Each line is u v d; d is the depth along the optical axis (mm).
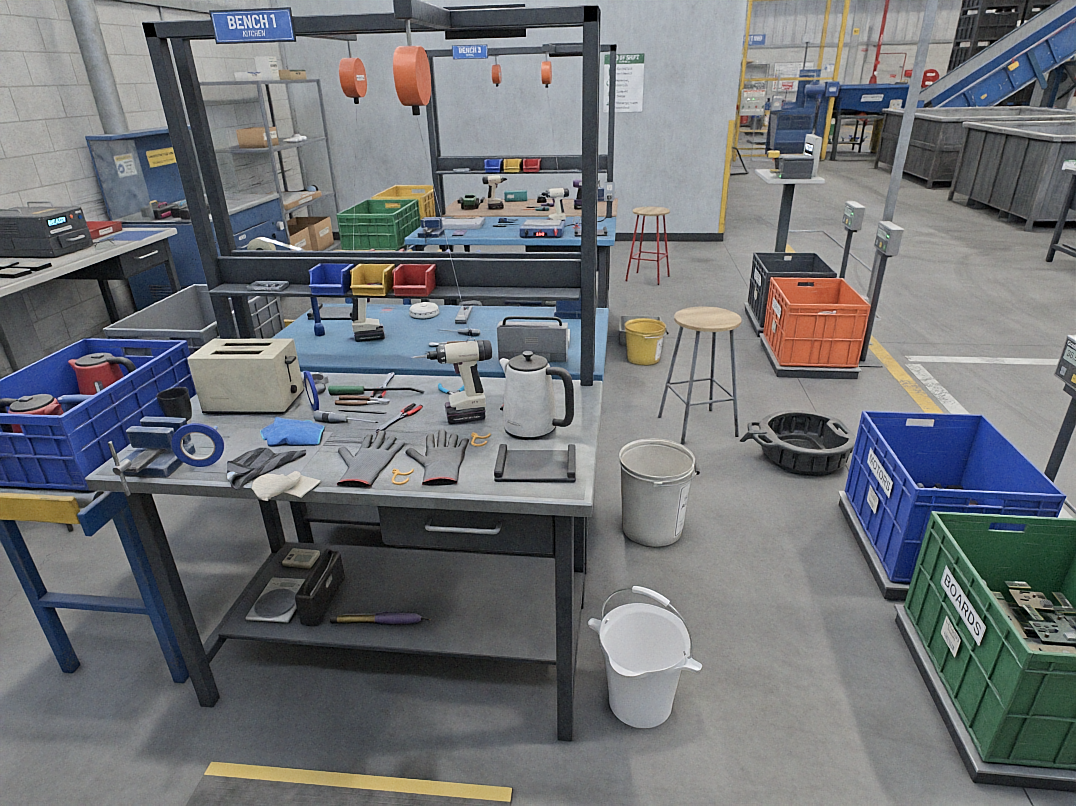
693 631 2387
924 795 1833
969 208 9157
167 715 2122
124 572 2747
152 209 4899
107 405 1910
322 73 7469
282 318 2868
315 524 3013
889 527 2525
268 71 6262
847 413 3854
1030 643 2014
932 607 2167
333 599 2290
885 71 21536
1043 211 7753
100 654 2355
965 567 1973
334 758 1974
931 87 14318
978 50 16874
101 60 4576
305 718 2100
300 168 7962
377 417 1973
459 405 1908
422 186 5293
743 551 2776
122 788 1905
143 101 5346
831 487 3182
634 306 5693
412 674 2245
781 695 2136
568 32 6995
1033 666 1677
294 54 7417
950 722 1993
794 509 3031
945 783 1862
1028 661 1662
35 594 2124
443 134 7601
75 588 2667
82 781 1927
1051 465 2504
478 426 1908
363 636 2135
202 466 1739
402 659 2303
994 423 3707
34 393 2085
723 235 7720
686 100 7144
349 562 2463
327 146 7198
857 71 21631
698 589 2579
